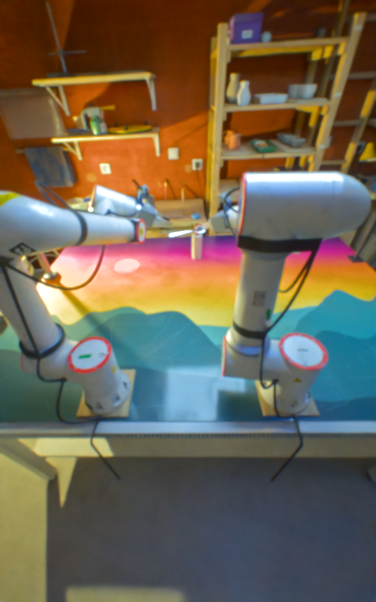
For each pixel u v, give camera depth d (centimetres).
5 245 40.4
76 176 216.9
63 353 66.6
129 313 108.0
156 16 153.1
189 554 105.5
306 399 72.0
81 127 182.5
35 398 79.7
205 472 127.5
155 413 74.2
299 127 185.1
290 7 149.3
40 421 74.0
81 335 99.5
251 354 60.1
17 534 112.9
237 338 61.3
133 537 110.3
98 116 163.5
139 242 78.6
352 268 125.3
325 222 40.6
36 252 44.1
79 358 64.6
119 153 204.0
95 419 73.7
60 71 171.2
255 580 99.1
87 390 68.1
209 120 183.6
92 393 68.6
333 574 99.3
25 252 42.8
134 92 177.7
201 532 110.5
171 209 210.9
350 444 113.8
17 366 89.6
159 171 212.4
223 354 69.2
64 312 110.5
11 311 54.4
